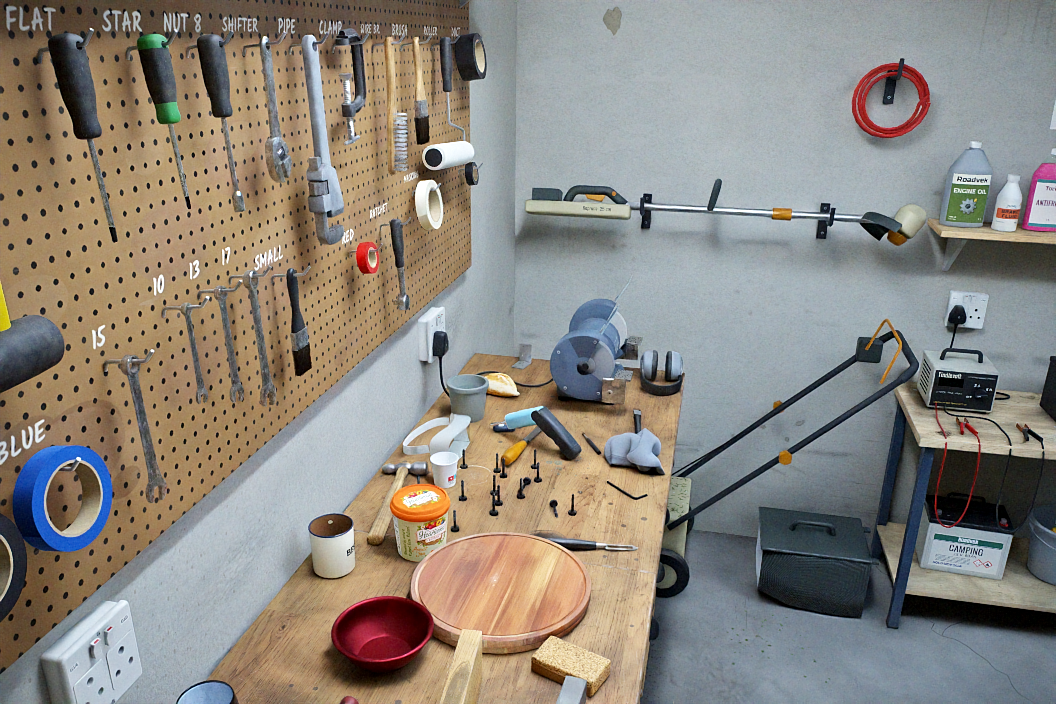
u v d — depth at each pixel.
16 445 0.871
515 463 1.971
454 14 2.127
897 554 2.930
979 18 2.542
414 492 1.620
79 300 0.943
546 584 1.484
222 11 1.157
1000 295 2.803
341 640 1.338
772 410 3.020
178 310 1.125
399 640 1.382
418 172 1.979
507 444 2.063
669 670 2.606
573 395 2.214
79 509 0.972
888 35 2.615
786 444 3.157
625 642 1.387
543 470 1.941
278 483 1.501
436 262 2.169
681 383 2.376
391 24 1.740
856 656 2.670
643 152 2.910
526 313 3.213
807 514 3.025
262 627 1.410
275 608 1.458
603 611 1.462
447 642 1.377
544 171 3.011
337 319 1.617
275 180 1.263
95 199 0.953
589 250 3.073
